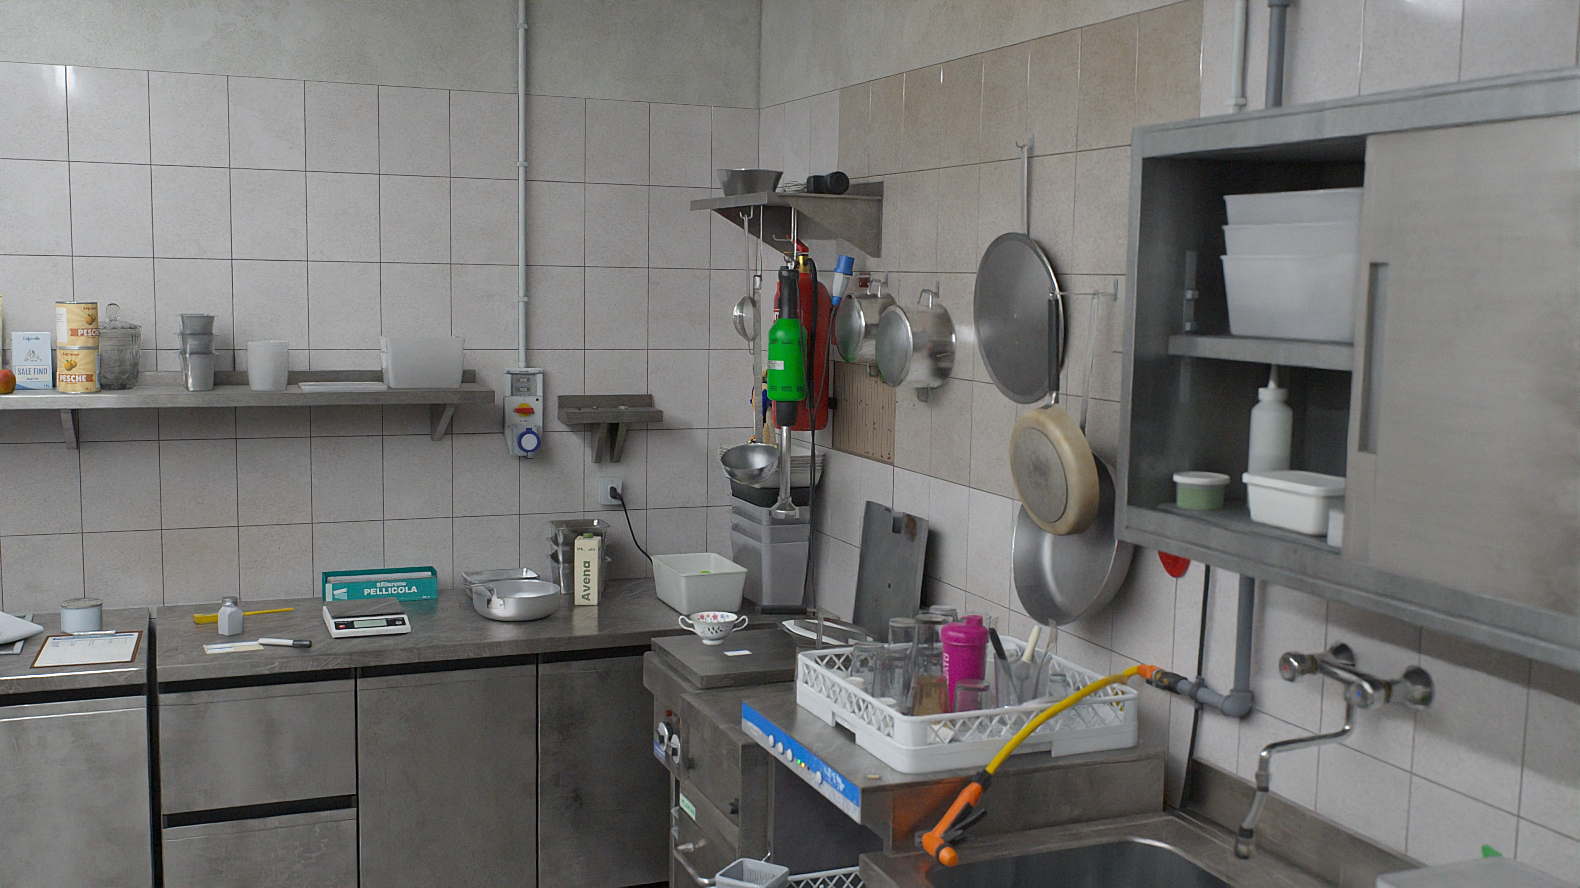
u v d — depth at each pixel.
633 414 4.651
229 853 3.800
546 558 4.738
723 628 3.794
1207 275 2.435
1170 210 2.394
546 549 4.735
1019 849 2.632
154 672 4.340
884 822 2.642
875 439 4.122
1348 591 1.976
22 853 3.619
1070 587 3.141
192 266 4.255
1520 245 1.721
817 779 2.741
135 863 3.718
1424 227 1.851
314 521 4.459
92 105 4.114
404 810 3.955
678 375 4.833
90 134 4.120
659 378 4.810
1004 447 3.481
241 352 4.330
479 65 4.489
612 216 4.693
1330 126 1.983
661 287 4.779
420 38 4.417
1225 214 2.435
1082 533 3.140
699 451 4.890
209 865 3.785
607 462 4.777
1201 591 2.831
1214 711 2.805
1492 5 2.181
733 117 4.804
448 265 4.522
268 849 3.835
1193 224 2.413
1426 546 1.861
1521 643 1.725
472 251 4.544
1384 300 1.932
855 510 4.241
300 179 4.337
